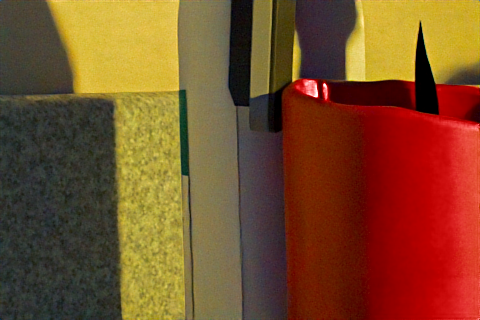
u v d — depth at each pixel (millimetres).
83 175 471
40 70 483
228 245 350
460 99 349
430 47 740
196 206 358
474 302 283
